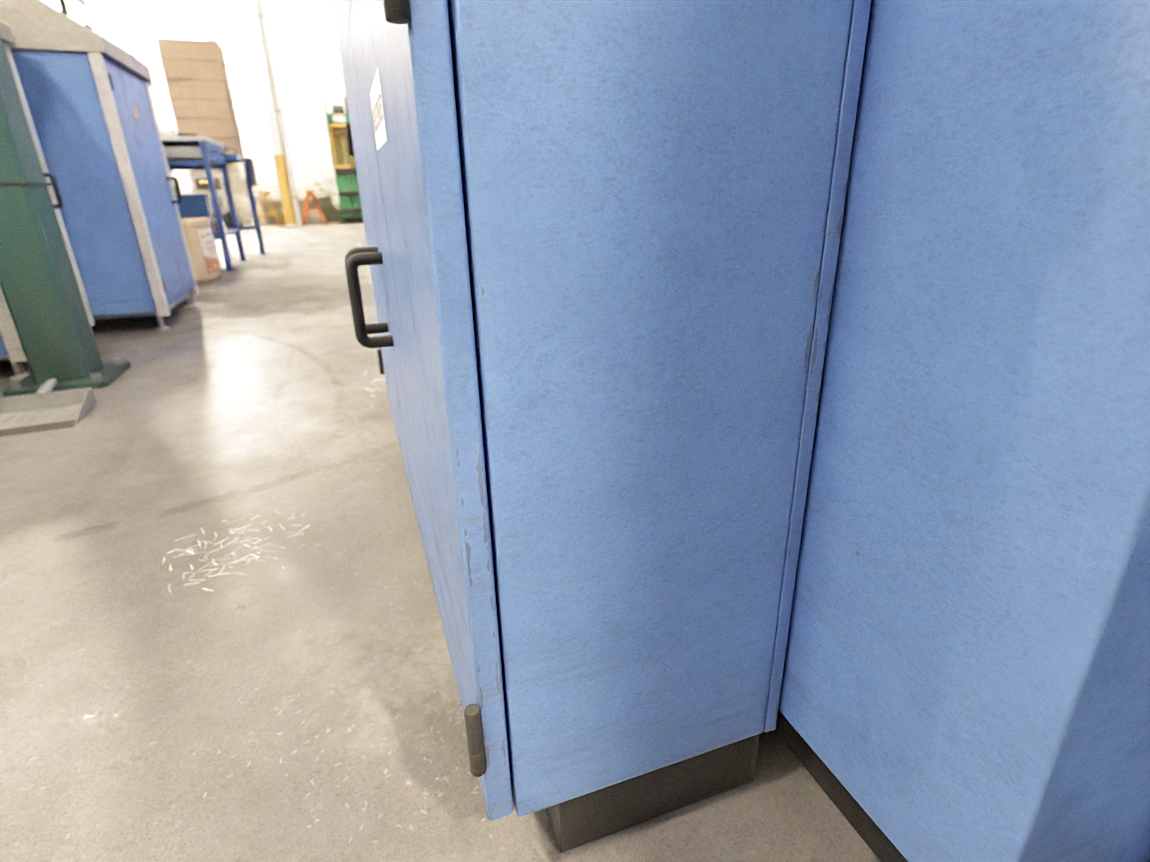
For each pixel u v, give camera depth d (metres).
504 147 0.315
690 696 0.506
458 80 0.301
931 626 0.385
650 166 0.344
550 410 0.374
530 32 0.301
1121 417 0.271
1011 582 0.331
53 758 0.654
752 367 0.415
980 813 0.370
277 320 2.909
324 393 1.829
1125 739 0.345
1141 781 0.374
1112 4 0.253
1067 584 0.303
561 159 0.327
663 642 0.474
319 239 8.020
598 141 0.330
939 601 0.377
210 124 5.452
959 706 0.374
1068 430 0.293
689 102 0.340
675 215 0.359
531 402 0.368
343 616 0.863
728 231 0.374
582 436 0.388
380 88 0.461
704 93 0.341
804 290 0.408
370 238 1.087
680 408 0.406
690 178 0.355
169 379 2.007
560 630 0.435
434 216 0.317
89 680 0.759
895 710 0.424
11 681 0.760
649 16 0.318
